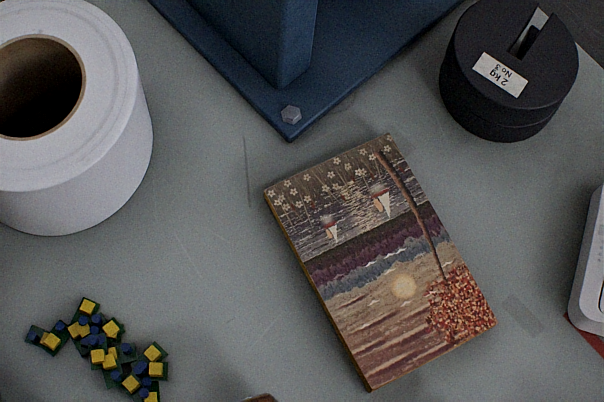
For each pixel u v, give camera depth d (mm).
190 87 716
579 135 717
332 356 652
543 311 669
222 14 679
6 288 657
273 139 704
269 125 708
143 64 721
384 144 683
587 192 701
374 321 639
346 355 652
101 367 628
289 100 702
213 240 676
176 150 698
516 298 671
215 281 666
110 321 643
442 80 711
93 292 659
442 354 639
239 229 680
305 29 636
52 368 640
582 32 1662
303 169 697
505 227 689
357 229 661
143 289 662
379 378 625
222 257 672
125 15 735
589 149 714
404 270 652
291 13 594
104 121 589
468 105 677
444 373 651
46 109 705
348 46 720
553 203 697
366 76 713
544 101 650
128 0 740
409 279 650
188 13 724
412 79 726
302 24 624
